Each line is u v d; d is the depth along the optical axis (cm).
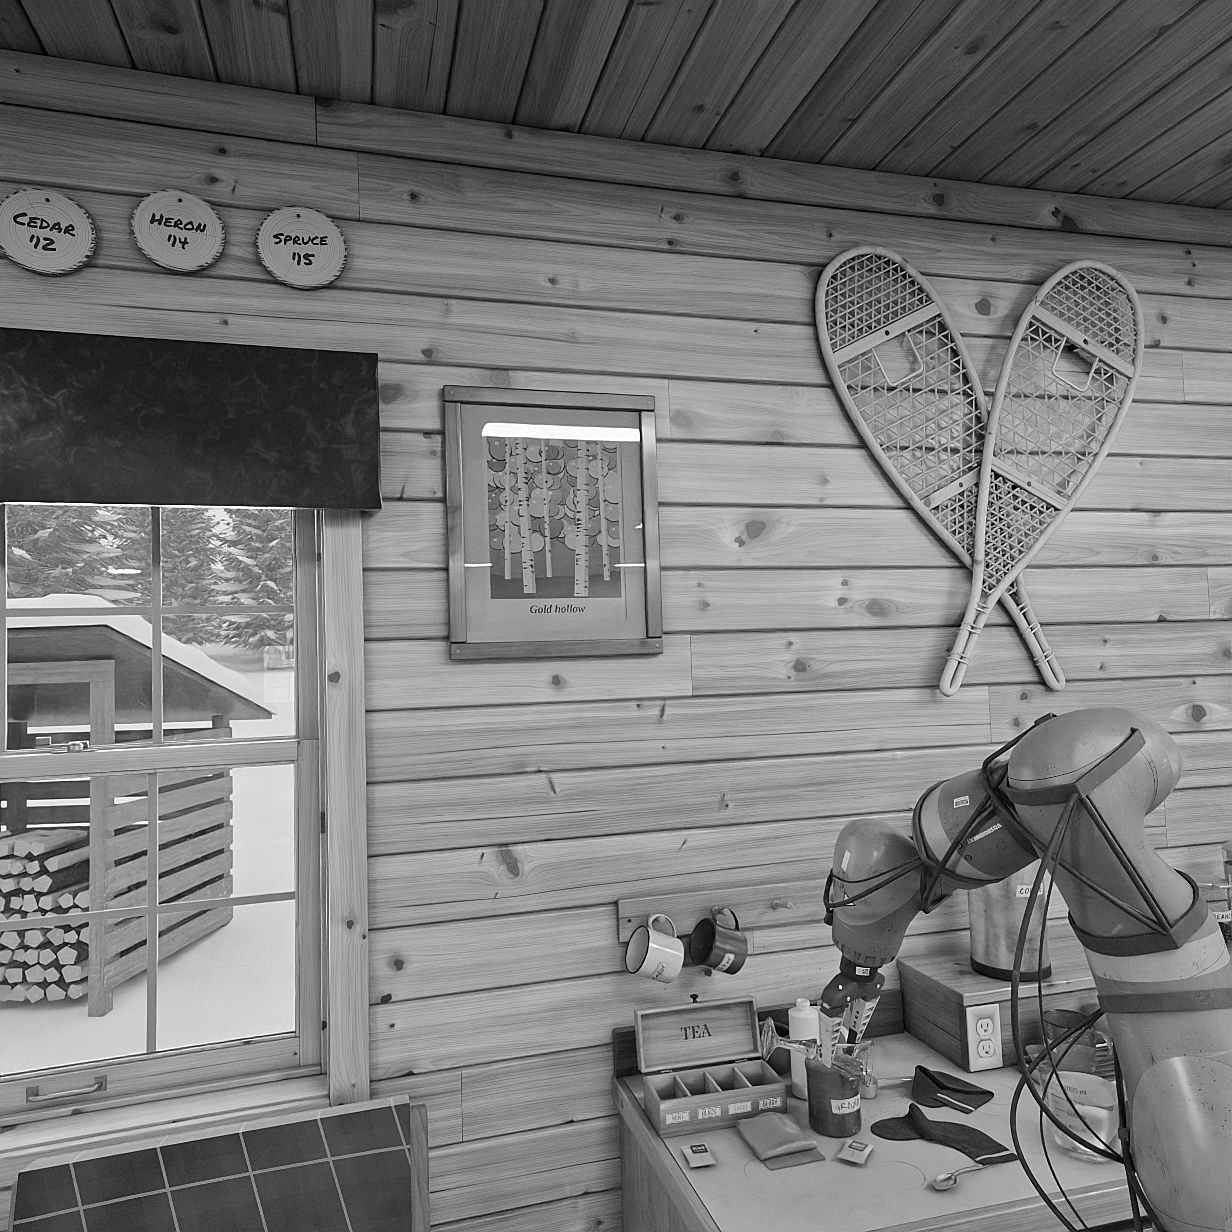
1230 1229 88.8
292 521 178.4
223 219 164.4
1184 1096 93.4
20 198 154.5
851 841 133.0
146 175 161.4
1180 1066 94.5
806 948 187.6
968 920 197.6
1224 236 224.6
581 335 181.2
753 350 191.3
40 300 155.8
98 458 148.4
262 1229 136.2
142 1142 140.8
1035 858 115.0
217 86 163.7
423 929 166.8
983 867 115.1
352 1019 160.9
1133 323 213.0
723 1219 129.5
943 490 199.3
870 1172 140.1
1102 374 210.2
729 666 185.9
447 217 175.3
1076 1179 137.5
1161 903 97.3
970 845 114.4
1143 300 219.4
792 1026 164.2
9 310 154.5
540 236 180.3
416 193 174.0
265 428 155.6
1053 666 204.2
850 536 195.1
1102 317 216.0
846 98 173.8
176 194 161.0
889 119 181.1
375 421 161.0
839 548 194.2
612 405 179.9
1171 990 96.7
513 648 171.9
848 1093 150.3
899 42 159.0
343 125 169.2
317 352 159.0
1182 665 216.7
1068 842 98.7
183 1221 134.3
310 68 160.8
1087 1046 165.4
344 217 170.4
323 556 165.5
